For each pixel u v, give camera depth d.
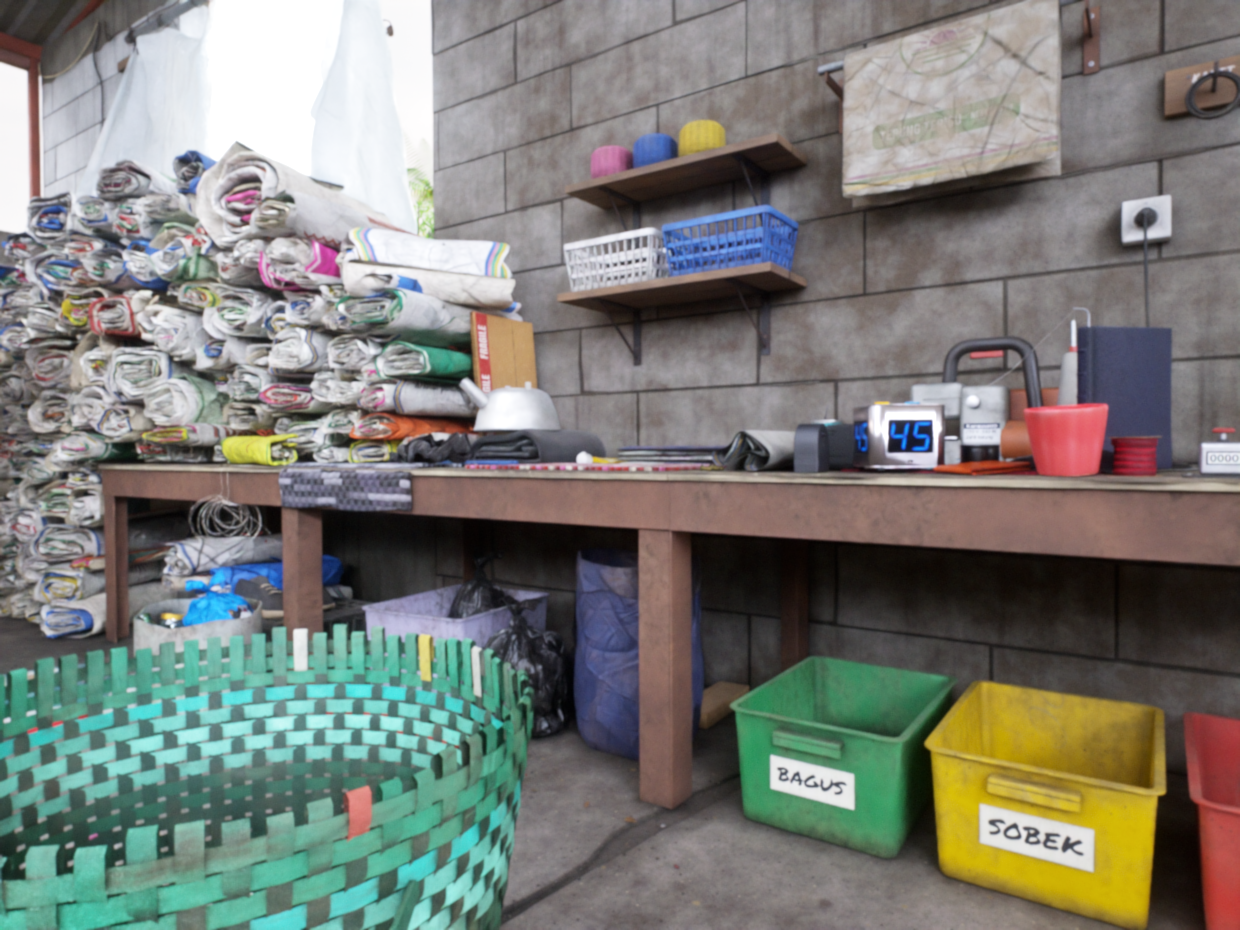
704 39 2.213
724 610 2.208
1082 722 1.470
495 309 2.393
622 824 1.414
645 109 2.331
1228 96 1.532
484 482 1.728
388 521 3.030
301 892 0.443
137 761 0.789
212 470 2.364
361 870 0.463
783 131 2.082
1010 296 1.778
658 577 1.480
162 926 0.407
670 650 1.467
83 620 2.829
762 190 2.114
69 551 2.877
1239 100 1.489
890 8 1.919
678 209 2.271
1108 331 1.304
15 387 3.103
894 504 1.222
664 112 2.291
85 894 0.391
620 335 2.286
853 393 1.987
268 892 0.432
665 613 1.472
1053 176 1.643
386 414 2.292
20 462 3.159
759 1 2.116
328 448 2.503
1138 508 1.041
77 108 4.559
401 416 2.343
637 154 2.157
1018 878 1.171
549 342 2.555
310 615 2.177
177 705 0.818
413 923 0.497
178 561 2.734
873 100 1.789
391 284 2.121
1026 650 1.773
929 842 1.344
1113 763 1.439
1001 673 1.801
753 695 1.495
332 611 2.491
